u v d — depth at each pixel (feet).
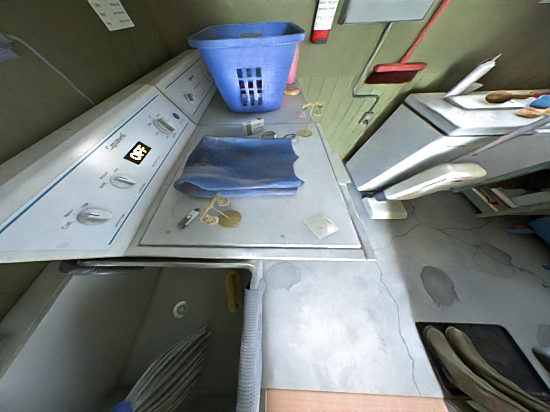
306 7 1.985
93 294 1.172
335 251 0.916
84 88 1.344
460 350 2.391
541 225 3.173
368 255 0.896
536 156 2.677
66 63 1.225
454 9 1.987
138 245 0.996
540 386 2.229
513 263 3.235
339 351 2.532
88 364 1.138
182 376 1.129
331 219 1.035
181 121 1.679
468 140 2.299
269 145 1.401
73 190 0.805
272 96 1.837
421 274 3.171
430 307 2.838
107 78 1.536
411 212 4.069
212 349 1.468
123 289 1.414
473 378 2.032
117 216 0.961
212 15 2.064
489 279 3.075
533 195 3.252
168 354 1.175
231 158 1.334
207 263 1.068
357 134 4.224
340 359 2.476
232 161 1.332
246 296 0.936
